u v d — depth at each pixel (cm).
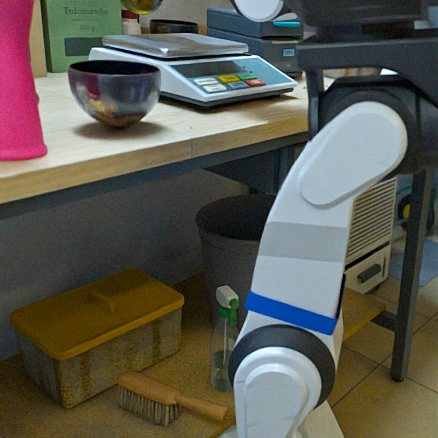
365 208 190.6
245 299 140.2
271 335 73.1
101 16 111.3
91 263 146.2
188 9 151.8
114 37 98.4
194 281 170.2
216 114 90.7
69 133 73.6
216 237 133.9
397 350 166.3
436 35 62.8
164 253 165.7
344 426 150.8
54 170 62.5
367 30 61.9
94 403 120.3
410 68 62.5
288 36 126.5
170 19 147.9
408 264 157.3
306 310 73.4
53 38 105.1
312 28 143.2
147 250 160.2
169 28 131.1
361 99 63.4
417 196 150.7
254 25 115.5
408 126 64.4
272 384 71.4
